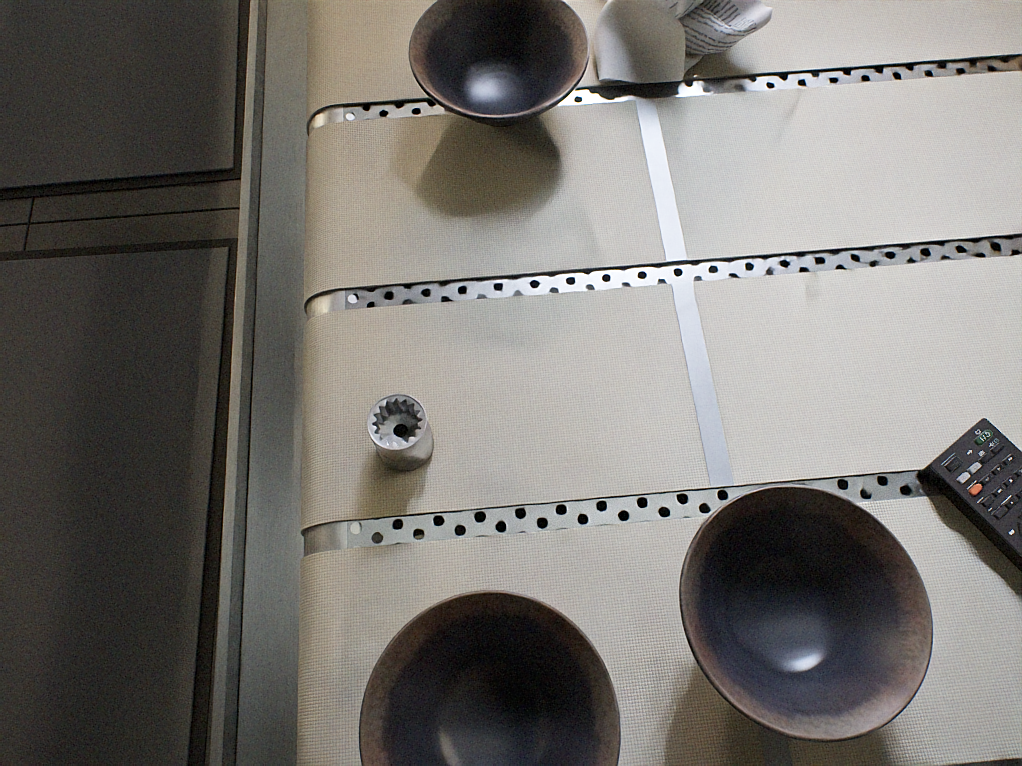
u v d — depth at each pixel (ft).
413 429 1.506
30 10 6.268
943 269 1.737
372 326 1.687
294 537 3.359
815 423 1.597
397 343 1.670
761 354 1.658
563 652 1.297
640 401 1.617
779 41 2.000
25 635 4.408
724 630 1.365
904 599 1.311
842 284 1.723
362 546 1.510
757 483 1.549
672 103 1.923
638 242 1.767
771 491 1.362
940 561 1.488
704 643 1.281
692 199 1.812
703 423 1.595
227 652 3.046
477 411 1.609
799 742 1.367
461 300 1.711
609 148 1.870
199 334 5.140
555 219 1.792
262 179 4.090
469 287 1.733
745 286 1.722
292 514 3.398
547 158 1.859
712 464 1.561
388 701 1.261
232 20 6.222
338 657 1.424
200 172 5.672
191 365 5.053
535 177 1.838
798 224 1.784
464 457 1.571
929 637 1.265
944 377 1.636
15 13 6.256
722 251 1.757
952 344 1.665
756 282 1.726
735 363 1.650
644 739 1.370
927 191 1.818
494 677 1.369
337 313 1.700
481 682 1.368
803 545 1.411
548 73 1.860
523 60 1.905
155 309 5.213
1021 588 1.468
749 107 1.917
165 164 5.676
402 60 1.980
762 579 1.433
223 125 5.814
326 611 1.460
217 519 4.681
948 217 1.790
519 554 1.495
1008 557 1.482
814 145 1.871
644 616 1.450
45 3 6.297
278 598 3.260
